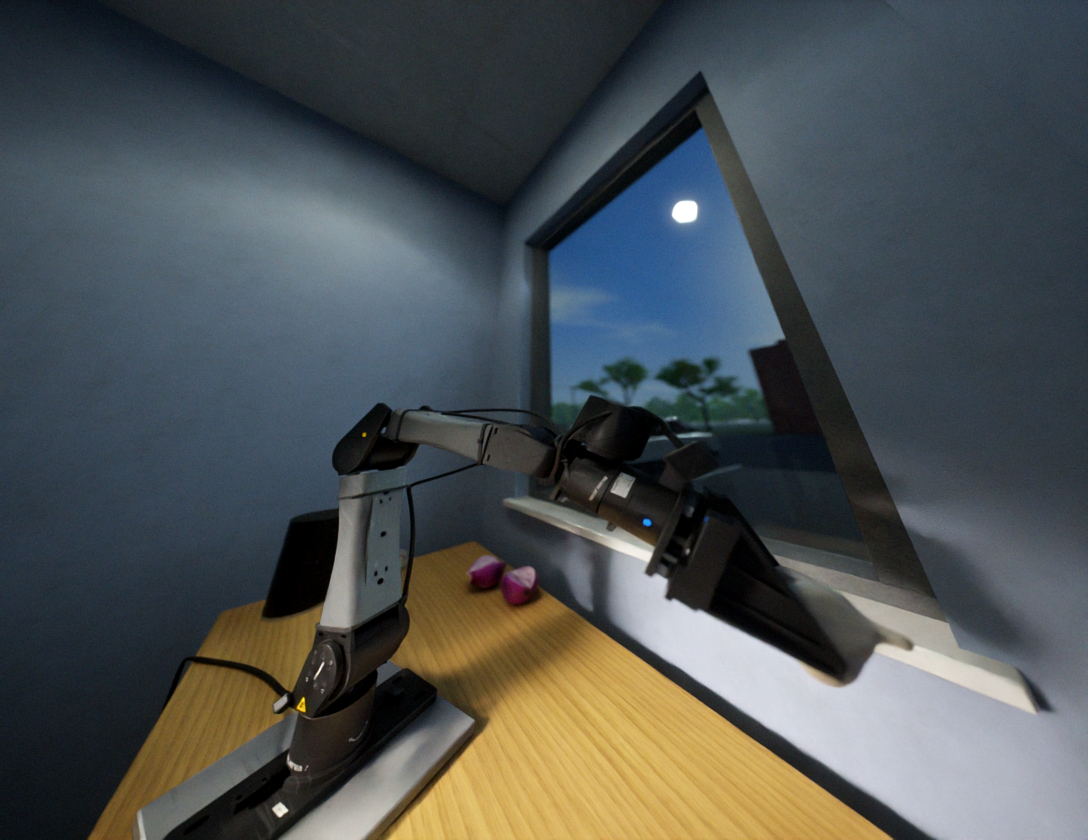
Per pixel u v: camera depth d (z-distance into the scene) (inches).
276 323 30.97
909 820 9.61
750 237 20.10
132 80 30.28
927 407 11.30
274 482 26.99
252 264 31.37
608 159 33.38
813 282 15.16
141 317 25.34
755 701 13.19
